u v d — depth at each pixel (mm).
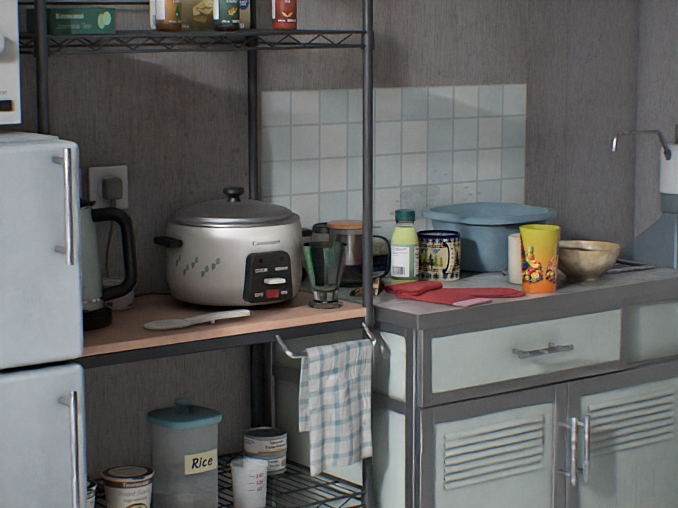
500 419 3275
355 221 3439
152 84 3314
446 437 3188
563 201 4032
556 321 3330
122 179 3287
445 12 3744
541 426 3338
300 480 3478
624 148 4137
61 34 2775
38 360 2562
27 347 2546
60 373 2587
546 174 3987
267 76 3476
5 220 2501
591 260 3430
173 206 3375
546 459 3364
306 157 3559
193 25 3235
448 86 3773
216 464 3073
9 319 2523
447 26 3752
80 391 2610
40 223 2536
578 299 3349
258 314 3111
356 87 3618
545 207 3712
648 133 3716
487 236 3562
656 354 3549
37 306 2549
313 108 3555
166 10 3050
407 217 3400
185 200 3391
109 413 3341
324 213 3604
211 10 3252
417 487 3168
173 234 3153
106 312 3039
